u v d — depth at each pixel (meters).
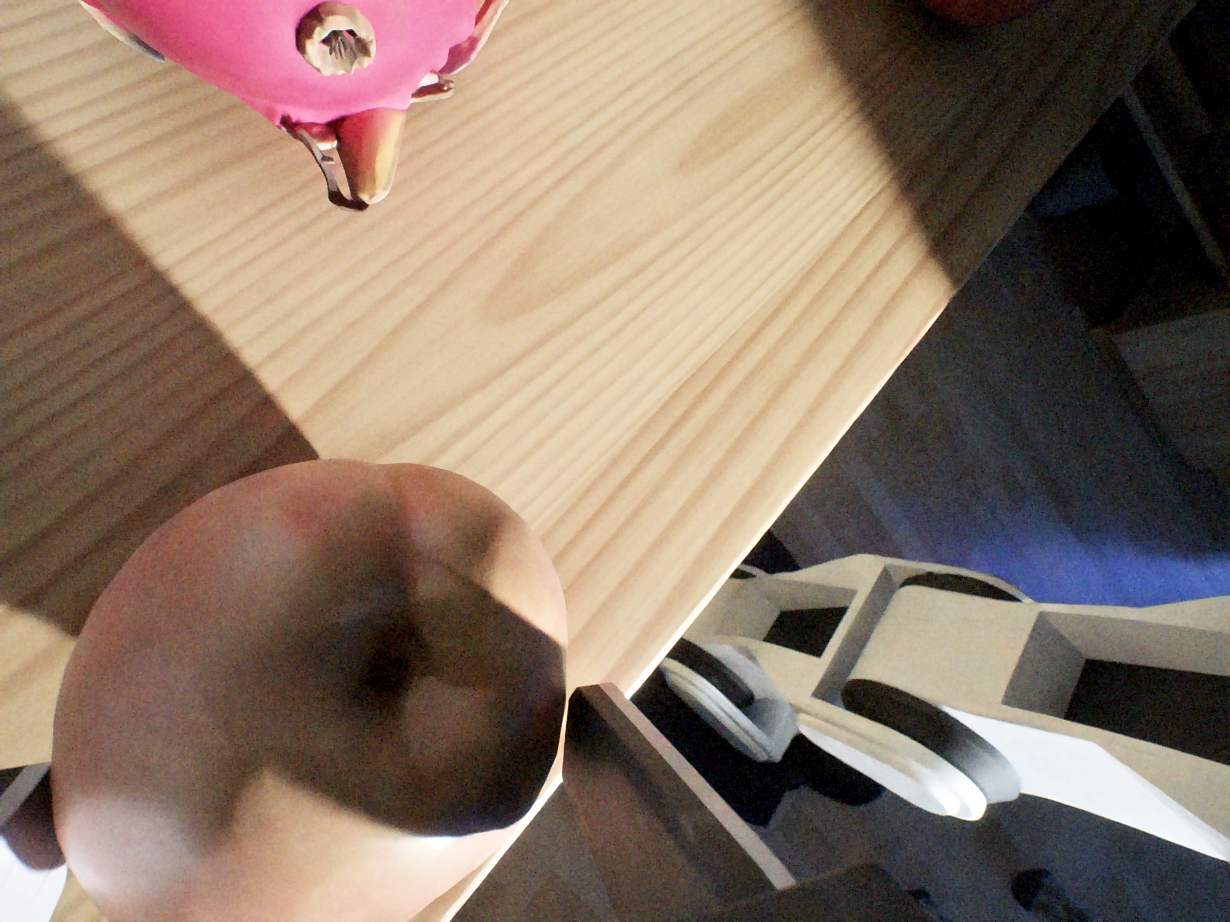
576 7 0.194
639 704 0.933
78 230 0.134
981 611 0.510
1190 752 0.389
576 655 0.170
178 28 0.103
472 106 0.175
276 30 0.103
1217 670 0.405
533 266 0.177
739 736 0.825
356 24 0.105
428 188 0.167
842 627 0.610
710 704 0.809
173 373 0.138
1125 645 0.441
